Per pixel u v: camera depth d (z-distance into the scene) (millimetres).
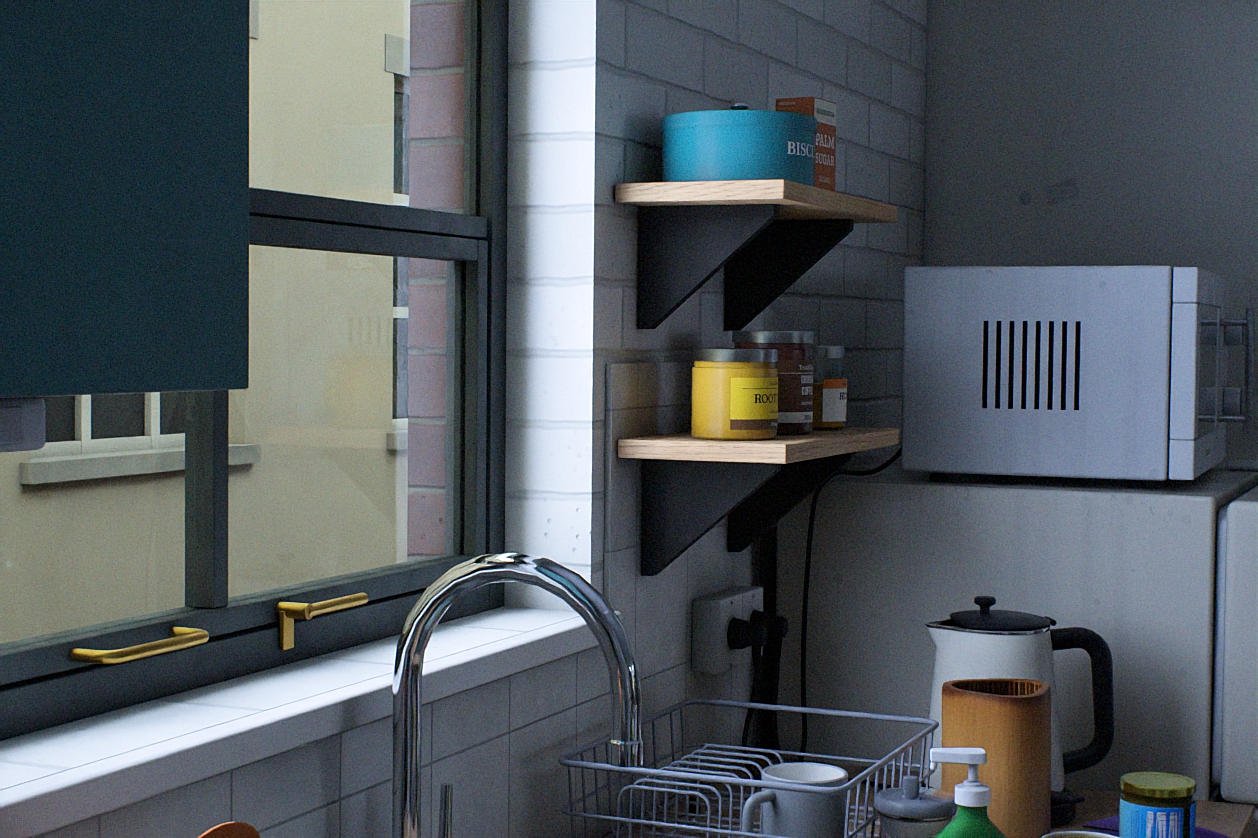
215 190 908
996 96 3146
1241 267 3002
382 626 1840
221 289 914
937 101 3185
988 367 2401
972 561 2365
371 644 1809
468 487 2017
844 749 2438
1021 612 2191
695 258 2092
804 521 2449
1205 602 2256
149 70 861
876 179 2946
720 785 2297
